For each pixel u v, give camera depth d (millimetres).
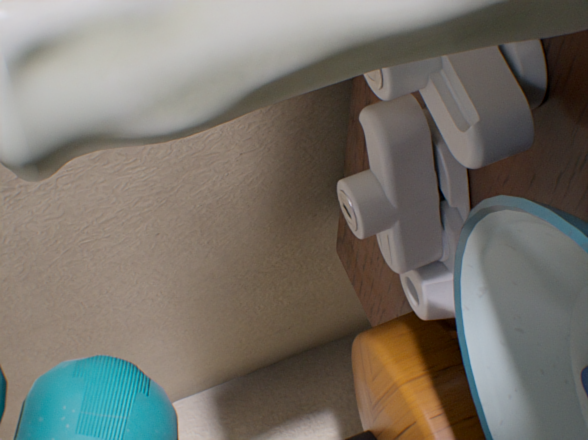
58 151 127
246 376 748
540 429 264
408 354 359
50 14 110
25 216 410
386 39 132
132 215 450
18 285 464
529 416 266
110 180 414
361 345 385
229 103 133
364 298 504
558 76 214
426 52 143
